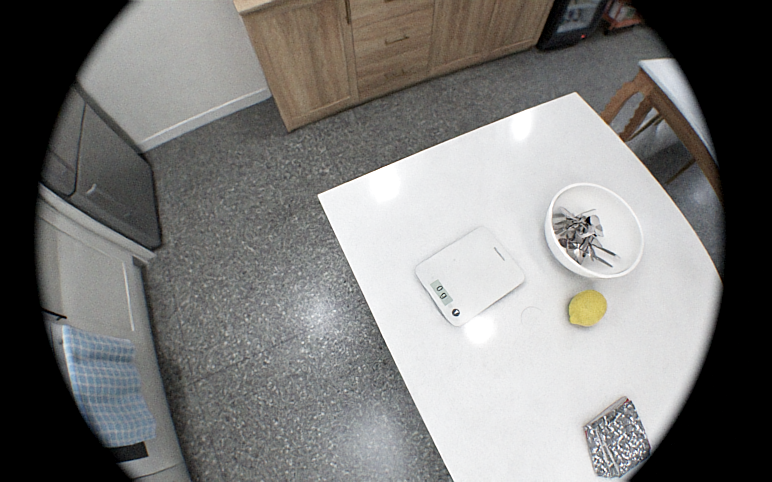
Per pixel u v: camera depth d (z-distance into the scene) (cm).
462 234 76.7
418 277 71.0
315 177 193.1
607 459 54.3
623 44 248.2
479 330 67.5
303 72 171.7
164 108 189.6
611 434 55.9
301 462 132.3
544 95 218.0
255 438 136.5
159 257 174.3
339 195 82.1
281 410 141.5
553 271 72.3
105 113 169.1
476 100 216.1
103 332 115.1
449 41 197.4
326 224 179.9
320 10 144.2
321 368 149.0
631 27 262.3
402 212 79.6
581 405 60.3
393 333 67.8
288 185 191.3
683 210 178.0
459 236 76.5
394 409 140.9
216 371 148.9
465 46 207.1
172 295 165.0
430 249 75.3
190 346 153.8
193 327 157.8
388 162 196.2
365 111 214.0
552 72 228.5
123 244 151.8
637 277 70.8
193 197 190.1
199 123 211.9
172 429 136.1
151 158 204.6
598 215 73.3
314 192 188.8
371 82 199.7
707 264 71.2
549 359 64.4
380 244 76.2
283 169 196.2
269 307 161.5
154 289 166.5
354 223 78.7
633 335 65.4
